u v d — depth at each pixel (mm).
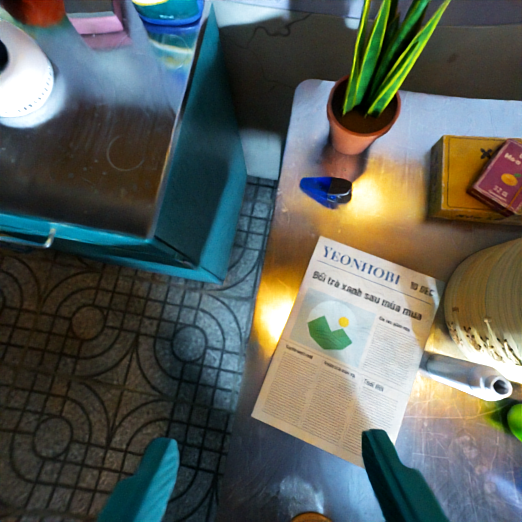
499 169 469
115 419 1196
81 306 1270
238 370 1207
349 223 526
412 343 486
